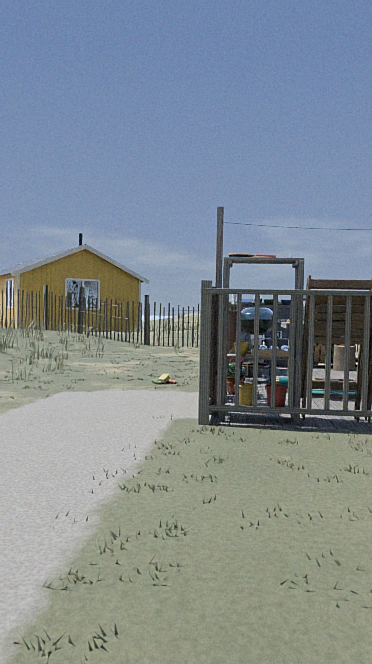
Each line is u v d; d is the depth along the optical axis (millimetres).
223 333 3836
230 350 6692
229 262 3817
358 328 3762
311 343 3647
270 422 3859
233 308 7070
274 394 3684
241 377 5560
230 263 3817
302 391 3972
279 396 3861
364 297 3681
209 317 3695
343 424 3846
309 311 3657
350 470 2650
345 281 3656
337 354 7818
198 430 3499
